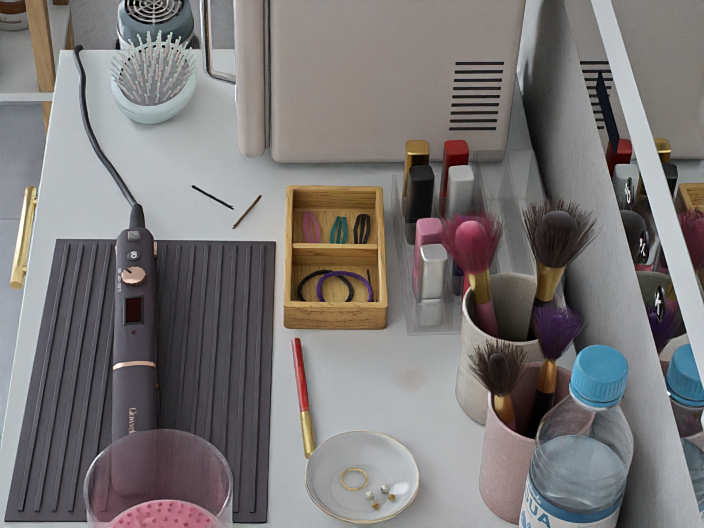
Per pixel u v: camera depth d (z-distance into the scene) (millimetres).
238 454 1136
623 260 1120
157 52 1443
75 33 2572
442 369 1209
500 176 1384
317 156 1364
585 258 1253
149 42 1453
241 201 1348
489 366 1011
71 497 1102
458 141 1295
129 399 1120
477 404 1153
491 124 1349
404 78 1308
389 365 1210
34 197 1487
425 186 1262
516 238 1324
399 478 1119
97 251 1292
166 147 1399
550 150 1400
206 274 1274
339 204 1333
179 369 1197
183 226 1322
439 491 1121
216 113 1438
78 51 1485
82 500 1102
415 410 1177
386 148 1362
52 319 1231
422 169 1266
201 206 1342
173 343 1218
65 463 1126
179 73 1435
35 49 2243
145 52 1457
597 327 1211
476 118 1343
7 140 2587
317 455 1121
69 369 1194
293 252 1274
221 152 1396
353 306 1219
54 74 2289
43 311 1239
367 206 1336
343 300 1256
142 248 1240
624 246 1116
